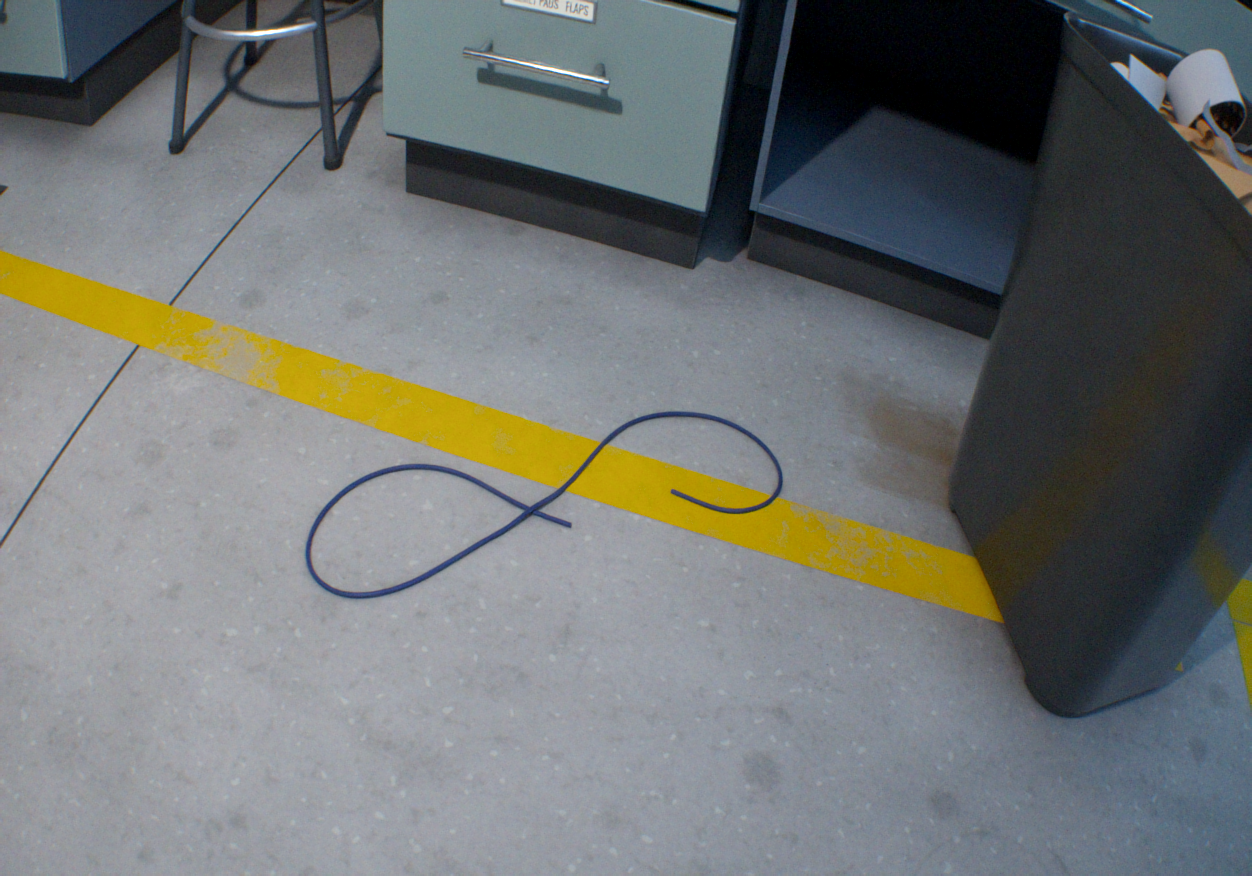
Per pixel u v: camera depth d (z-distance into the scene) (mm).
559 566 896
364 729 746
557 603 867
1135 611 723
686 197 1130
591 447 1009
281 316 1080
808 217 1197
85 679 711
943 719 833
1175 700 871
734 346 1162
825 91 1497
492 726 770
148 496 864
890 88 1567
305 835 670
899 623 905
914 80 1594
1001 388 892
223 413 959
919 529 997
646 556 920
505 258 1218
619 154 1119
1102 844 747
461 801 719
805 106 1439
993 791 782
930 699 847
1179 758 818
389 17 1077
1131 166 656
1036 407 830
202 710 723
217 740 707
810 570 937
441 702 777
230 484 895
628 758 769
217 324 1054
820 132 1382
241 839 654
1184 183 591
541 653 828
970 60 1540
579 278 1210
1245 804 779
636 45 1033
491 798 725
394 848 680
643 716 799
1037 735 829
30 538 795
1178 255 610
